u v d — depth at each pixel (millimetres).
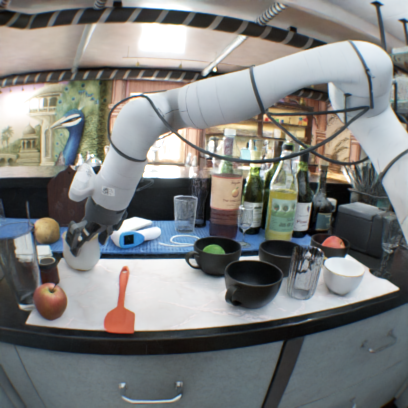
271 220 816
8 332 354
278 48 2734
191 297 530
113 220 498
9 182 866
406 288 535
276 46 2676
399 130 281
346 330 533
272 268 539
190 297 529
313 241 680
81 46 2525
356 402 683
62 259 636
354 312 481
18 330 358
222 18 1882
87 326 407
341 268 586
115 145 408
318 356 536
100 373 437
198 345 421
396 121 295
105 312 454
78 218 859
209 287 572
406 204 220
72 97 4138
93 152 4429
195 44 2867
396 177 240
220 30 1960
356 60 265
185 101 357
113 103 4305
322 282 594
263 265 554
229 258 591
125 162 419
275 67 313
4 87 3766
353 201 1037
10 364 404
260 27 1961
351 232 798
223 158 301
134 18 1756
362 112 291
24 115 4019
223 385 499
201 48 3012
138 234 738
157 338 406
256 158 848
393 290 530
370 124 308
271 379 531
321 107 4998
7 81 3500
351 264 572
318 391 586
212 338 422
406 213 221
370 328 557
